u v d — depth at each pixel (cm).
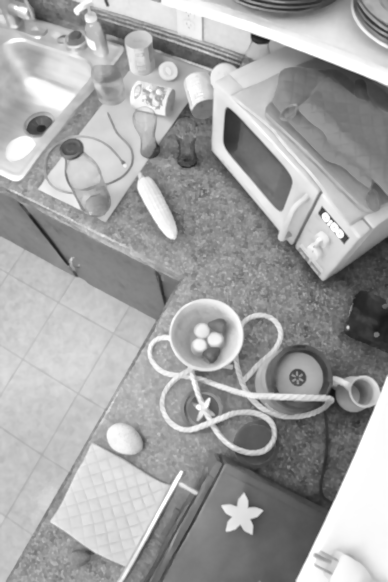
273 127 79.9
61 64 129.7
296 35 67.1
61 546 80.6
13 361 186.0
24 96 141.8
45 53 128.4
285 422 87.3
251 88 83.2
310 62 85.4
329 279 97.2
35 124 139.8
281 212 94.6
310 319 94.4
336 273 97.7
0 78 133.6
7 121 138.4
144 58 113.3
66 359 185.5
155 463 85.7
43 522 82.3
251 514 60.3
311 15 68.8
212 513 61.3
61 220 107.0
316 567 33.7
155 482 83.2
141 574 78.4
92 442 87.0
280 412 83.0
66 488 84.5
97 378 182.3
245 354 92.4
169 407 89.4
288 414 83.8
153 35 117.7
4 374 184.1
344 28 67.5
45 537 81.3
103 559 79.6
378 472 37.8
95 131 113.2
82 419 176.7
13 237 179.3
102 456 85.4
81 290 195.7
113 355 185.3
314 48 66.7
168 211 100.4
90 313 192.0
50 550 80.4
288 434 86.5
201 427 84.1
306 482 83.1
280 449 85.6
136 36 111.4
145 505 82.0
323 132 73.2
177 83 117.8
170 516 82.1
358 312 91.3
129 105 115.7
